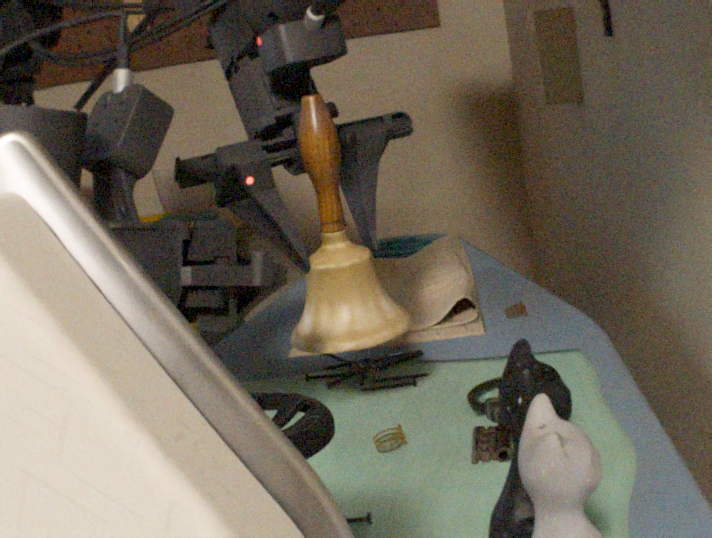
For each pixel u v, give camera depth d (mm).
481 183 2203
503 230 2223
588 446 376
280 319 1033
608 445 611
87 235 143
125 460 123
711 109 649
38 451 123
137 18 2108
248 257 584
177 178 662
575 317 893
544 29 1190
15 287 121
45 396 122
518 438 454
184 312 591
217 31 703
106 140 527
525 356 457
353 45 2150
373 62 2156
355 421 717
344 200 2227
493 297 1002
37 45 739
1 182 142
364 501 585
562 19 1186
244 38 680
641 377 1045
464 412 705
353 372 806
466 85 2157
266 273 508
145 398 131
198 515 125
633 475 564
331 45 613
